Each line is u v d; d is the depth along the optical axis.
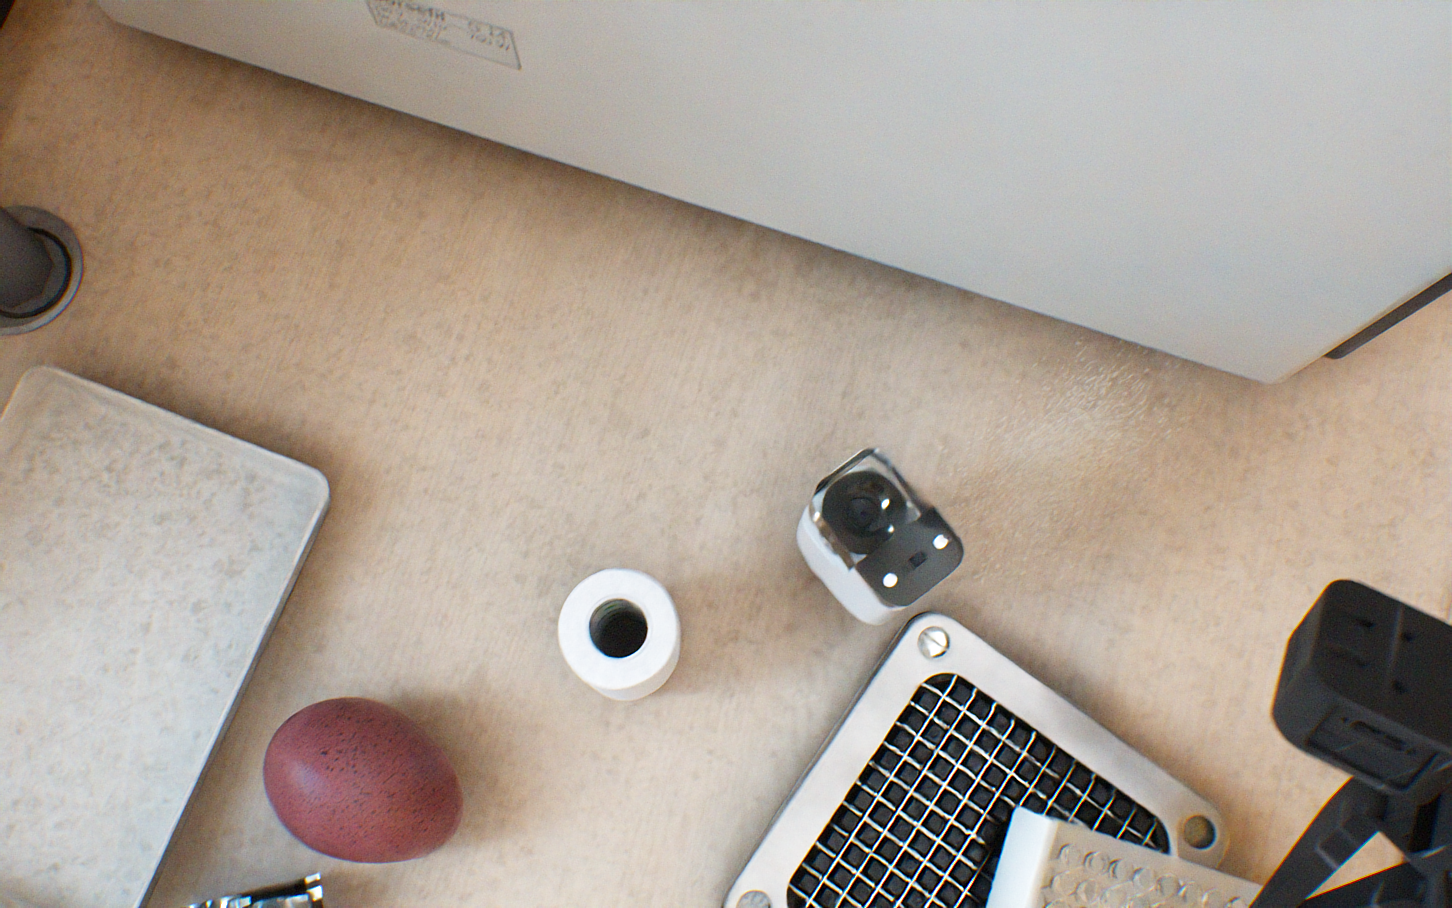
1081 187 0.482
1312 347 0.545
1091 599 0.598
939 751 0.563
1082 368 0.622
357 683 0.584
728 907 0.547
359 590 0.593
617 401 0.615
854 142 0.504
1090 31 0.392
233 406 0.611
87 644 0.584
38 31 0.651
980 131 0.467
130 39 0.651
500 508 0.603
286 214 0.632
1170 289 0.537
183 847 0.568
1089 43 0.398
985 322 0.627
